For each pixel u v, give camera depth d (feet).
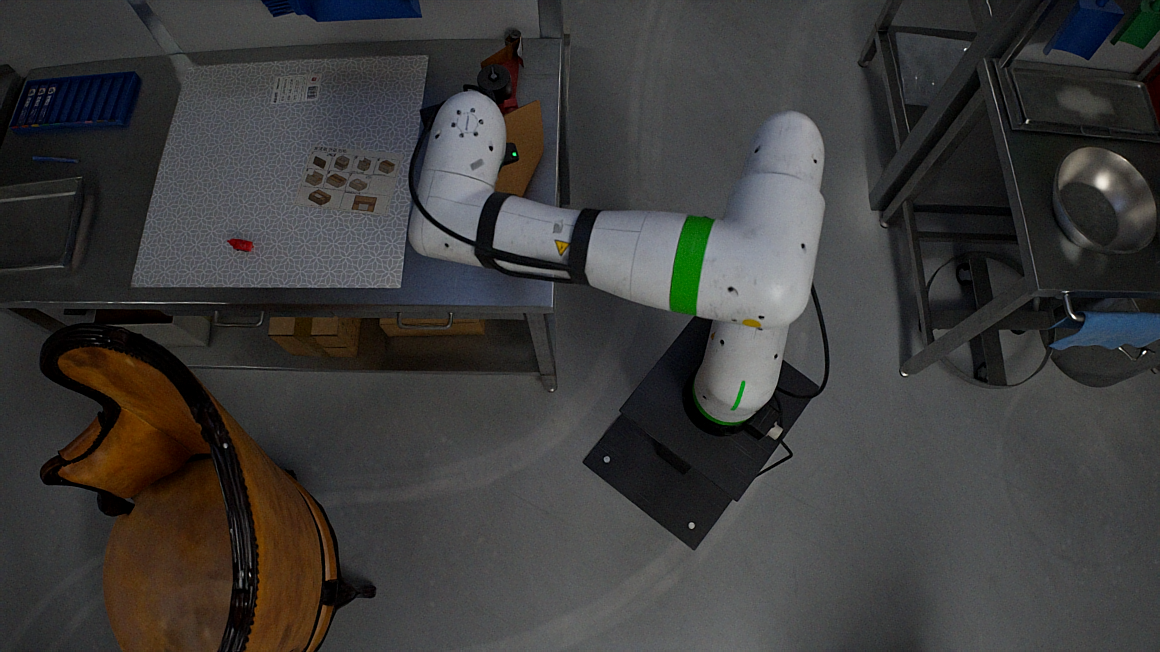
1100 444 6.831
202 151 4.964
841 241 7.584
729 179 7.829
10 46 5.006
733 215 2.906
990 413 6.960
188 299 4.592
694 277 2.804
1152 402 6.964
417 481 6.792
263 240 4.723
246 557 3.150
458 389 7.084
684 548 6.580
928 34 7.714
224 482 3.167
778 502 6.708
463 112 3.120
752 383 3.933
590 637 6.326
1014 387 7.045
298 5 4.408
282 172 4.894
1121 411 6.940
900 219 7.670
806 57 8.379
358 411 7.014
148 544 5.222
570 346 7.222
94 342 3.605
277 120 5.038
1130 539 6.500
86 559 6.500
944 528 6.598
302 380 7.117
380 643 6.302
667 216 2.919
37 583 6.402
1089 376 6.827
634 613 6.393
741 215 2.864
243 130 5.016
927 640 6.260
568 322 7.304
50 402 7.032
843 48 8.430
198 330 6.369
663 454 6.616
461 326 6.336
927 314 6.633
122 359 3.690
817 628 6.325
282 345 6.141
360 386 7.096
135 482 4.969
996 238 6.893
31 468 6.793
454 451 6.885
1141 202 4.611
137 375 3.783
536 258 3.055
